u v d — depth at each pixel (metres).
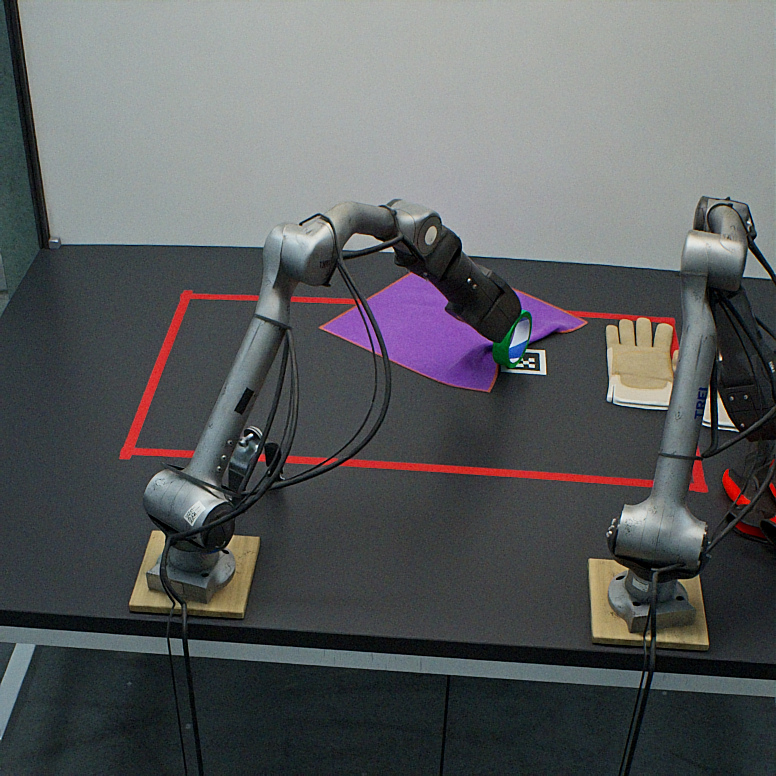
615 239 2.285
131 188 2.352
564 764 2.491
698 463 1.883
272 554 1.767
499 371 2.072
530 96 2.120
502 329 1.943
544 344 2.129
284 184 2.307
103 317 2.241
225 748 2.557
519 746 2.530
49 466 1.932
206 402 2.035
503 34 2.049
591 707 2.594
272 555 1.765
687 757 2.488
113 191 2.361
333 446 1.938
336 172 2.276
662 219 2.241
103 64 2.183
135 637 1.725
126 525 1.824
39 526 1.830
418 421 1.978
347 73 2.140
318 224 1.559
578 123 2.140
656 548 1.558
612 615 1.638
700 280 1.483
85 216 2.405
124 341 2.179
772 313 2.197
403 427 1.968
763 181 2.154
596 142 2.160
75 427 2.002
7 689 2.387
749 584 1.690
